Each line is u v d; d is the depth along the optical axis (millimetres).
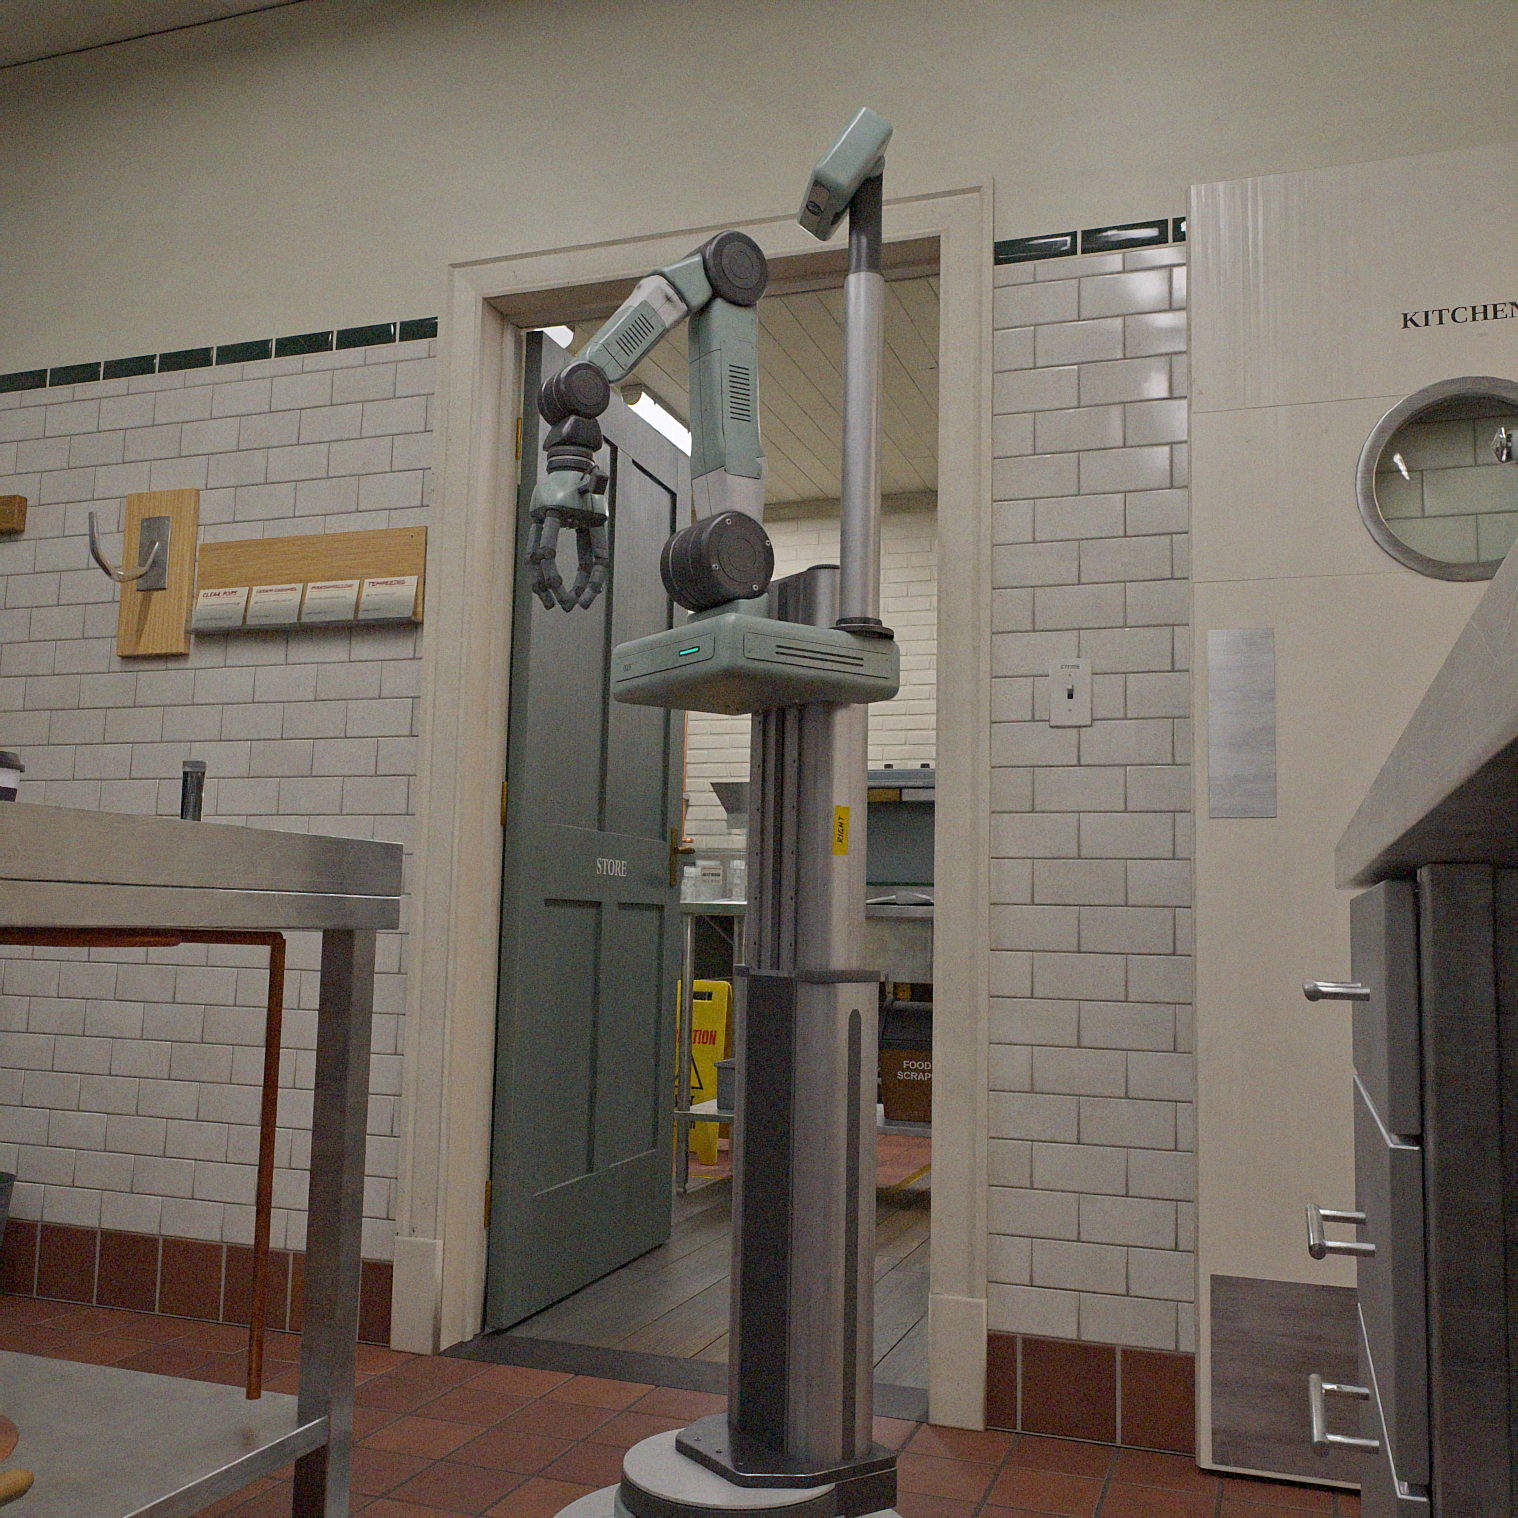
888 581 6790
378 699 2985
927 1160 5234
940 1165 2495
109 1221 3069
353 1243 1637
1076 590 2532
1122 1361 2376
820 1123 1865
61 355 3368
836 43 2795
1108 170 2592
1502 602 322
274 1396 1651
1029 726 2535
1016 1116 2473
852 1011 1894
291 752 3041
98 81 3419
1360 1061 1202
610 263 2892
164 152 3329
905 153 2724
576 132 2968
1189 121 2553
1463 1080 833
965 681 2565
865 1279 1875
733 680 1761
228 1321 2947
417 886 2884
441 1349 2789
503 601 3051
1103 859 2471
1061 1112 2449
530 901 3042
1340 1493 2187
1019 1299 2440
